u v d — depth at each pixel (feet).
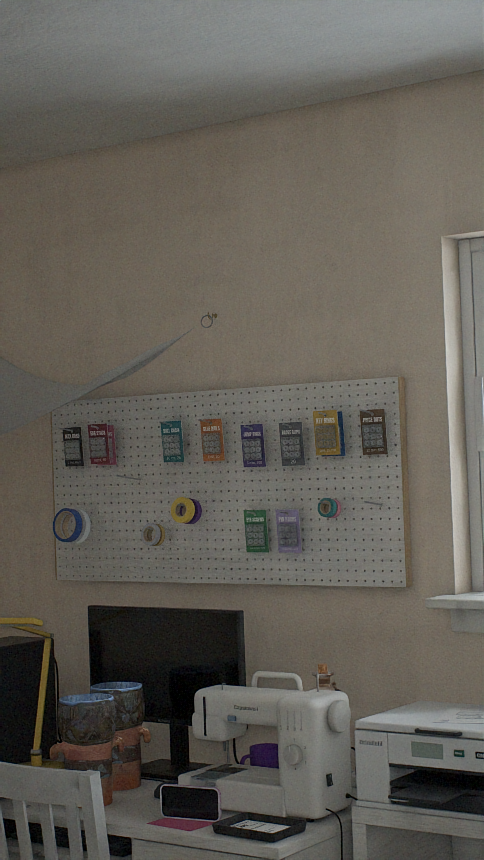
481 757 9.963
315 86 11.763
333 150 12.220
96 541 13.624
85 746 11.335
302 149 12.398
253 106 12.345
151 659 12.588
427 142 11.709
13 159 14.084
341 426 11.985
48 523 14.080
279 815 10.733
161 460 13.178
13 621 11.948
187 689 12.362
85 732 11.308
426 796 9.867
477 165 11.455
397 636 11.866
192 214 13.075
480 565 11.746
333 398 12.126
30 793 11.023
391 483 11.808
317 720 10.616
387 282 11.921
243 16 9.864
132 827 10.710
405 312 11.824
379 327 11.964
